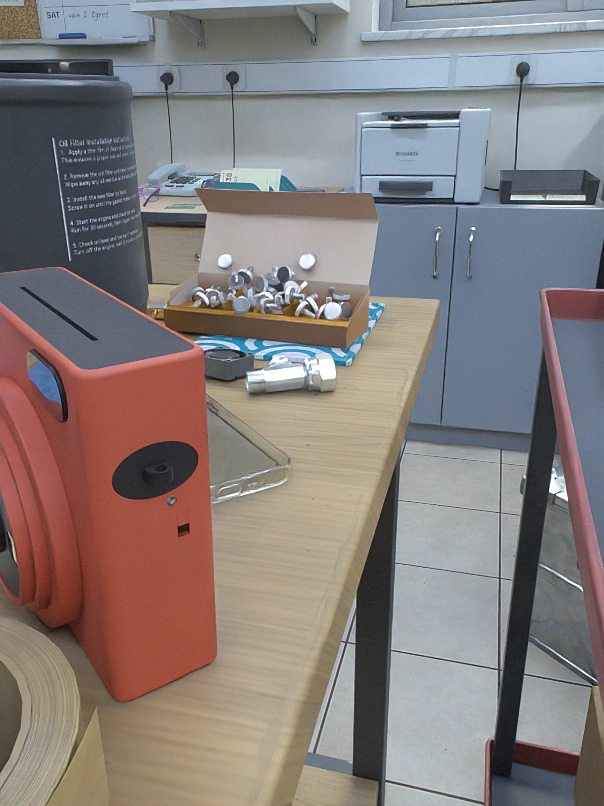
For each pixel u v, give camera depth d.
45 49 2.627
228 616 0.280
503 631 1.487
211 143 2.597
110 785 0.212
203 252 0.676
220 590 0.296
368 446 0.420
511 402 2.163
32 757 0.164
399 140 1.995
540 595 1.410
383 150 2.016
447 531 1.837
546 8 2.329
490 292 2.056
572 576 1.333
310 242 0.640
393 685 1.351
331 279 0.629
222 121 2.557
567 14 2.286
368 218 0.621
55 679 0.186
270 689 0.245
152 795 0.209
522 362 2.109
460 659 1.412
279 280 0.631
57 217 0.418
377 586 0.819
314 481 0.381
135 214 0.479
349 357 0.559
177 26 2.477
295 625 0.275
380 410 0.471
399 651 1.435
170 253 2.043
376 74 2.334
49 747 0.166
